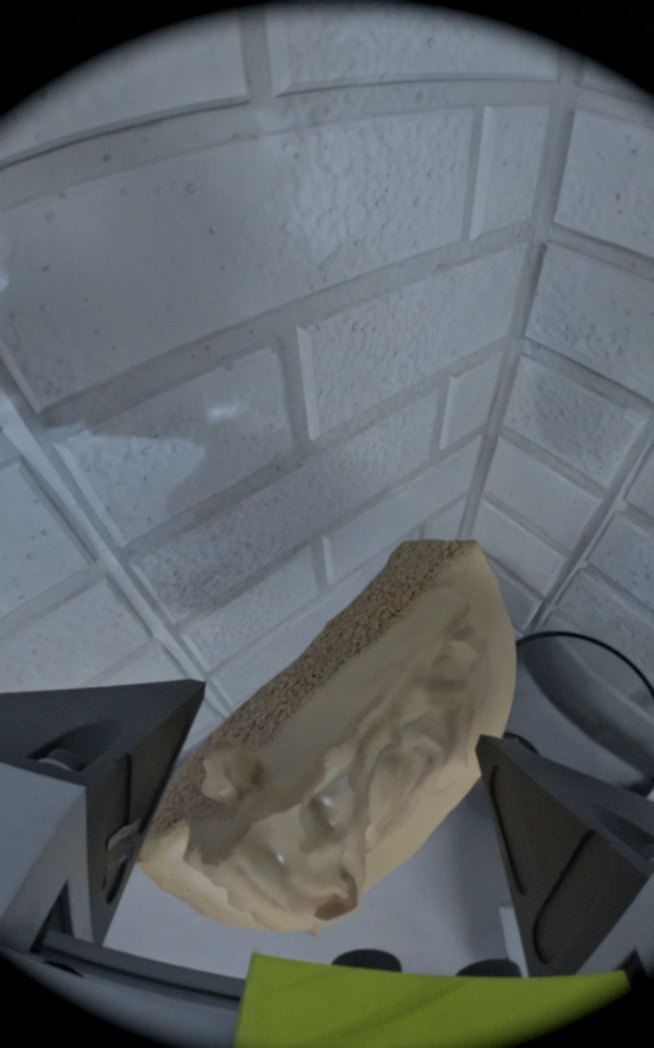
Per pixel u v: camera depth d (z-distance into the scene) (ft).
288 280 0.600
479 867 0.944
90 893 0.179
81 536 0.654
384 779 0.366
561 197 0.788
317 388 0.757
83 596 0.705
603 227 0.762
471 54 0.528
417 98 0.551
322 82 0.458
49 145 0.351
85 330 0.478
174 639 0.923
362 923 0.889
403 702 0.332
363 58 0.461
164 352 0.553
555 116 0.712
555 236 0.856
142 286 0.488
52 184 0.383
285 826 0.289
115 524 0.662
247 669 1.207
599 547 1.177
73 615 0.712
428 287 0.774
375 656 0.397
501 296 0.921
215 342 0.607
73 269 0.433
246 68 0.415
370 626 0.439
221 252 0.520
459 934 0.866
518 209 0.790
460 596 0.401
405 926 0.882
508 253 0.851
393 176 0.594
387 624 0.429
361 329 0.739
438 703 0.346
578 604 1.351
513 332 1.061
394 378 0.867
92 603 0.723
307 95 0.471
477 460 1.371
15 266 0.397
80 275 0.440
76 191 0.392
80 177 0.395
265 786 0.320
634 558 1.103
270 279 0.583
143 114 0.380
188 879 0.344
